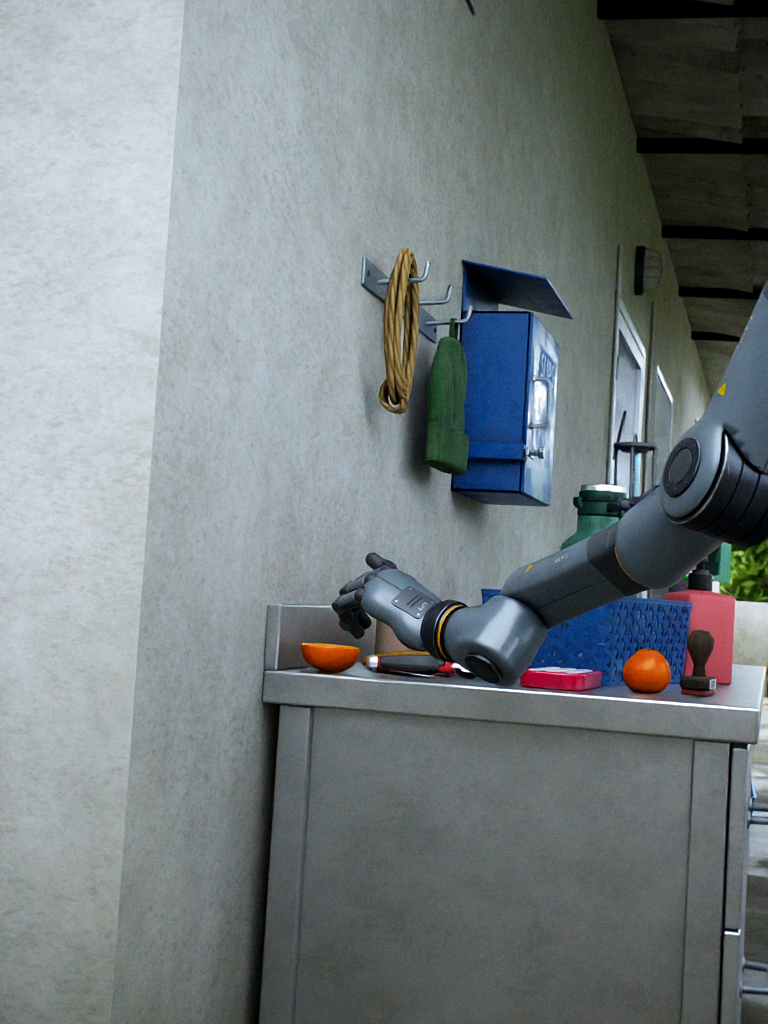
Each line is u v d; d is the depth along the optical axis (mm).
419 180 2293
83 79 1412
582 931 1581
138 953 1378
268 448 1669
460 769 1633
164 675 1410
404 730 1654
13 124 1430
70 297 1397
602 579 1313
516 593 1431
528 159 3230
